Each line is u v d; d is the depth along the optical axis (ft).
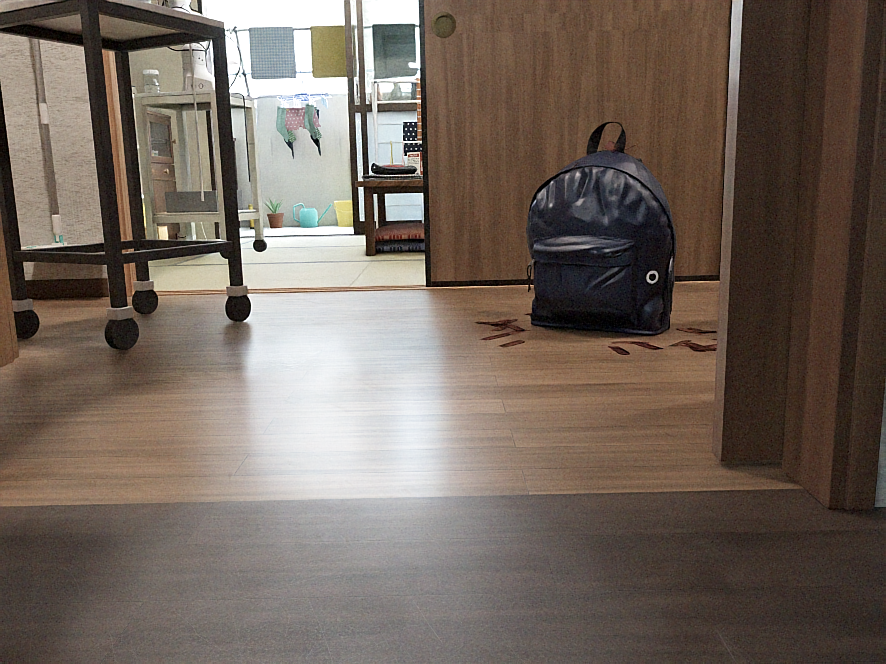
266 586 2.124
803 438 2.690
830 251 2.474
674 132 7.812
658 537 2.360
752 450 2.889
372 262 10.962
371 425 3.525
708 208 7.955
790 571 2.139
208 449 3.251
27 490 2.849
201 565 2.251
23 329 5.773
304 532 2.450
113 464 3.099
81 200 7.843
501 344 5.220
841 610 1.942
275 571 2.205
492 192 7.919
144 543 2.399
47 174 7.794
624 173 5.253
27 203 7.847
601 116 7.781
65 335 5.916
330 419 3.630
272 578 2.166
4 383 4.463
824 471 2.546
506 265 8.060
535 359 4.757
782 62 2.629
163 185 15.790
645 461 2.997
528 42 7.646
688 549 2.279
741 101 2.653
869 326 2.401
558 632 1.875
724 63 7.688
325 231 18.749
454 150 7.840
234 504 2.679
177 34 6.072
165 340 5.628
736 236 2.739
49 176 7.567
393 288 8.064
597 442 3.227
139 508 2.664
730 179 2.738
